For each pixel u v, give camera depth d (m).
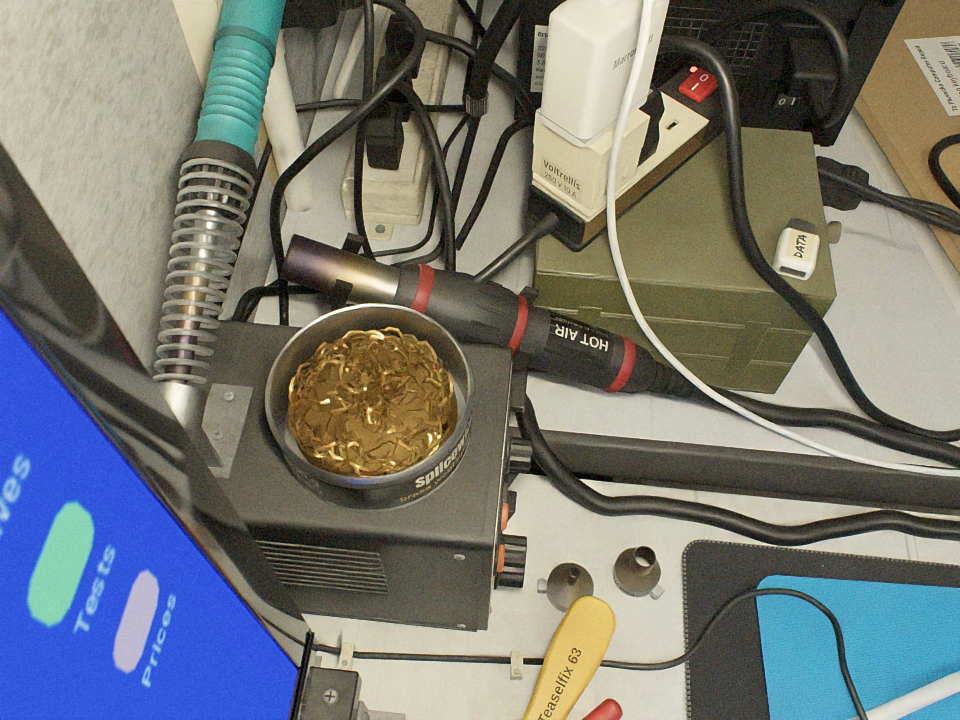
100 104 0.314
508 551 0.394
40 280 0.110
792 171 0.441
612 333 0.425
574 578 0.411
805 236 0.401
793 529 0.445
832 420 0.453
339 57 0.636
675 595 0.436
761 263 0.380
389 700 0.407
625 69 0.333
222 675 0.205
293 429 0.312
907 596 0.431
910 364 0.490
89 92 0.305
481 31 0.596
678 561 0.446
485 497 0.324
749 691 0.408
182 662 0.177
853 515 0.451
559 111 0.346
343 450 0.308
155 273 0.373
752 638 0.421
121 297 0.344
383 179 0.527
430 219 0.532
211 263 0.293
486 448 0.335
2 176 0.100
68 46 0.289
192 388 0.285
